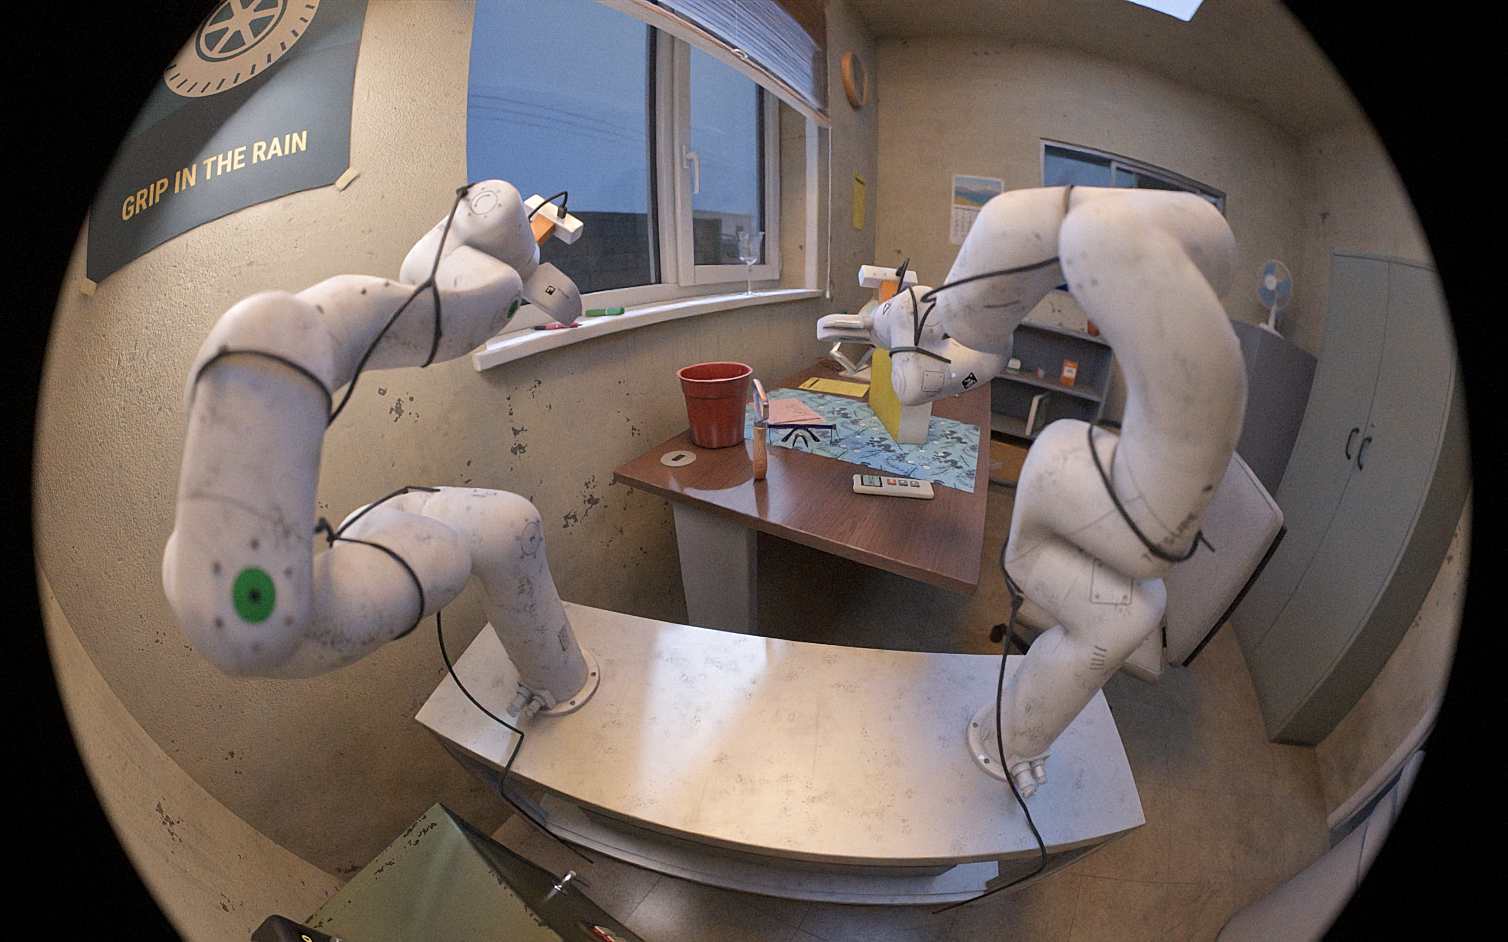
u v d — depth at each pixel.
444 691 0.492
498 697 0.500
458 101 0.349
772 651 0.600
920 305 0.458
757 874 0.621
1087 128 1.215
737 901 0.658
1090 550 0.260
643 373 0.911
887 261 2.210
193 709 0.163
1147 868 0.481
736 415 0.882
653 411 0.975
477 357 0.546
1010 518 1.958
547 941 0.256
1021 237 0.227
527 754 0.431
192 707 0.162
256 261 0.211
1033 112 1.334
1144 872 0.476
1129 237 0.125
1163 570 0.211
